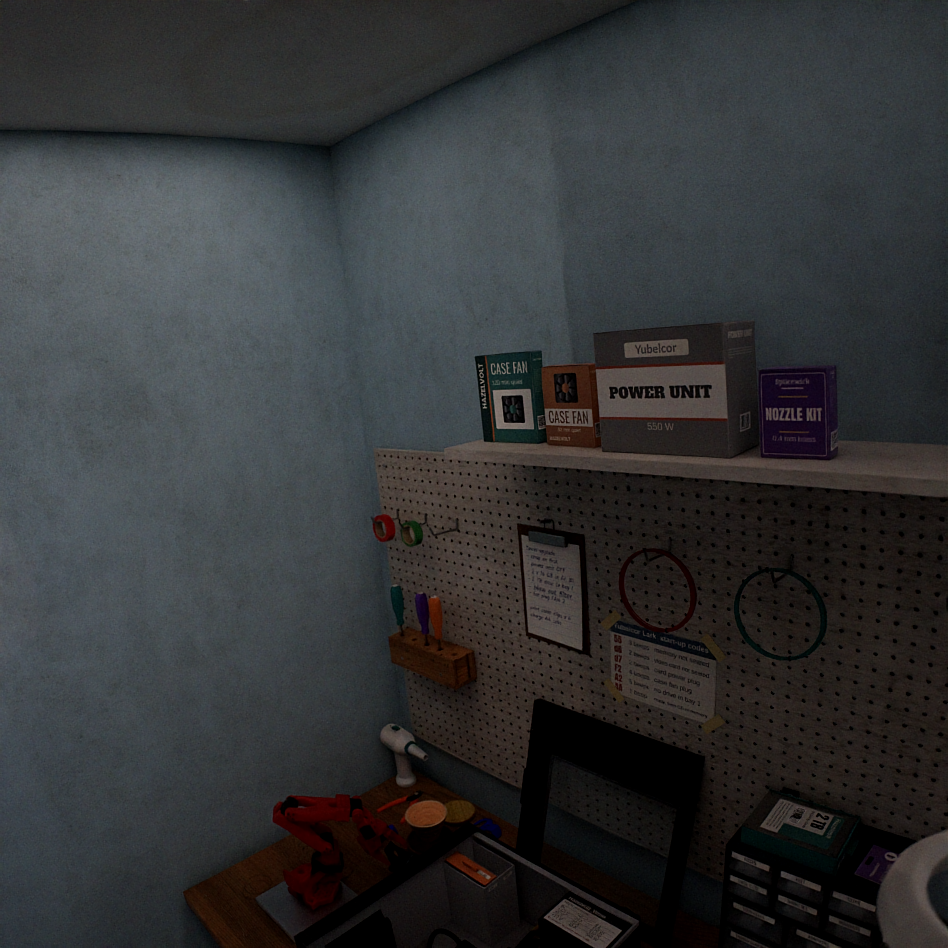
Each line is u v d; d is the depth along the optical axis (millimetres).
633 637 1182
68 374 1217
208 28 887
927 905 382
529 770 1383
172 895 1397
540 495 1278
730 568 1019
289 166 1499
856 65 748
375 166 1461
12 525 1163
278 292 1510
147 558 1347
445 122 1283
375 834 1332
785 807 952
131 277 1283
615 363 934
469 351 1370
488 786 1626
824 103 791
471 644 1518
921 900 385
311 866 1337
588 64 1030
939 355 764
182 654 1407
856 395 853
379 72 1153
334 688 1681
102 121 1159
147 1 777
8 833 1158
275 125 1361
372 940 1090
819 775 962
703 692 1095
